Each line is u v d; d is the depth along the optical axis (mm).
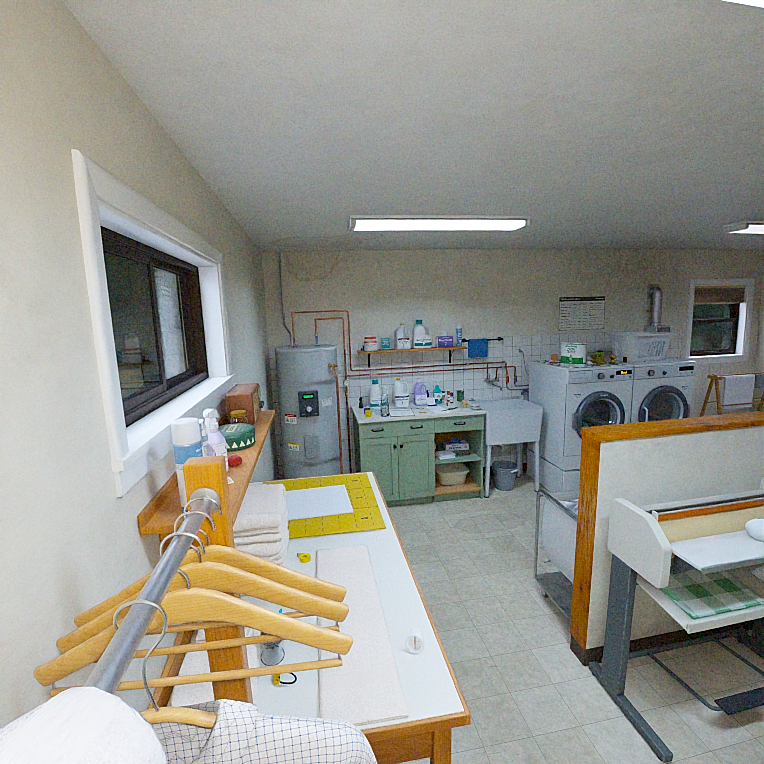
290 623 577
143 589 433
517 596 2678
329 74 1055
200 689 958
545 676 2067
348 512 1978
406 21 864
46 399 668
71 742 242
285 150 1544
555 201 2426
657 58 1006
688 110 1287
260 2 791
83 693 283
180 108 1190
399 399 4164
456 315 4356
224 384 1917
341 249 4008
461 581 2857
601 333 4646
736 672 2005
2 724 515
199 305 2011
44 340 671
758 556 1508
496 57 1002
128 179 1031
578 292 4527
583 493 2048
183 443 996
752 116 1324
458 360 4436
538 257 4395
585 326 4599
